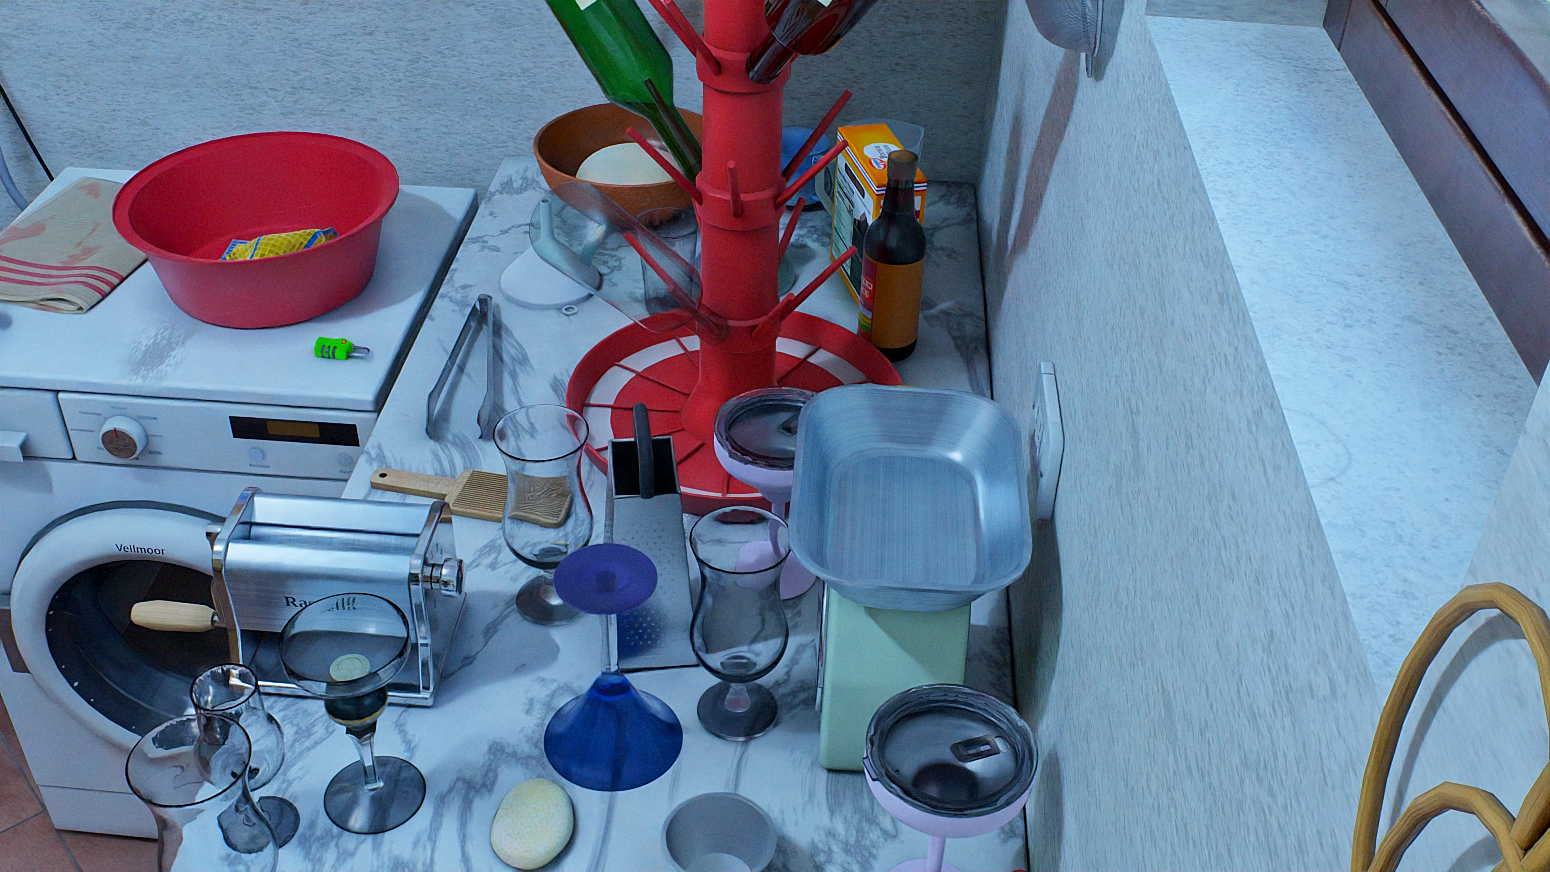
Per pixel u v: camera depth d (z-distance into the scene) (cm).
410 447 157.4
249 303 176.0
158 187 187.0
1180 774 71.8
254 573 122.5
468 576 141.7
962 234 198.2
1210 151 78.1
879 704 119.5
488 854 116.2
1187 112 81.9
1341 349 63.1
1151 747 78.4
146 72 208.8
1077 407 110.2
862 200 175.7
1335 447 57.5
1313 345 63.3
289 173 196.6
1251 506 62.9
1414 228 72.1
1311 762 52.9
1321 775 51.7
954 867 116.5
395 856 115.7
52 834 222.3
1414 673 41.7
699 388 159.6
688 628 130.8
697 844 116.0
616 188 185.5
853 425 125.8
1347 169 77.0
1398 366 62.2
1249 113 82.2
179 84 209.6
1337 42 89.6
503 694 129.8
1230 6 92.8
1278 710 57.2
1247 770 60.7
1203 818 67.0
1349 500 54.9
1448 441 58.0
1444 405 60.0
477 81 206.7
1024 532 111.2
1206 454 71.1
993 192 184.7
